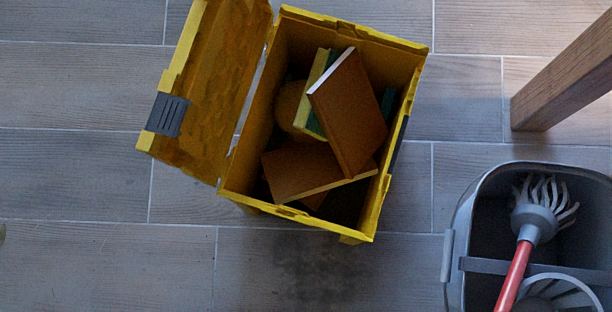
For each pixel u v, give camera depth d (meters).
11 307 1.231
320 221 0.956
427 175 1.270
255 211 1.214
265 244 1.248
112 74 1.315
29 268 1.244
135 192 1.269
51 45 1.328
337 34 1.034
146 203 1.265
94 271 1.242
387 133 1.181
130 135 1.291
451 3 1.336
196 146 0.874
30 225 1.260
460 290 0.971
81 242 1.252
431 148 1.281
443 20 1.330
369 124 1.133
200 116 0.886
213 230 1.254
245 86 1.017
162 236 1.253
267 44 1.036
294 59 1.240
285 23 1.067
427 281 1.232
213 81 0.912
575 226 1.161
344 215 1.252
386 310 1.223
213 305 1.228
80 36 1.331
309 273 1.237
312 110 1.039
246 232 1.253
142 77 1.313
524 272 0.961
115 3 1.344
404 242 1.246
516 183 1.119
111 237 1.254
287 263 1.241
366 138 1.135
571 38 1.320
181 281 1.237
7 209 1.266
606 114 1.289
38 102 1.306
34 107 1.304
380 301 1.226
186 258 1.244
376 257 1.242
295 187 1.139
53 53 1.325
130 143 1.288
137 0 1.345
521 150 1.278
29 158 1.284
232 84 0.991
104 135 1.291
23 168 1.280
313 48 1.145
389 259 1.241
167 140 0.807
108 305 1.230
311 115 1.037
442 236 1.248
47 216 1.262
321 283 1.233
